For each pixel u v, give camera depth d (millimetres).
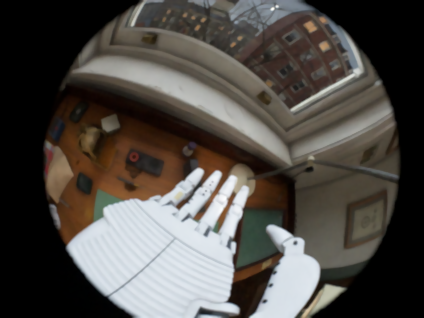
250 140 348
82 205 110
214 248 54
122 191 220
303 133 438
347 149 271
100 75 100
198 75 283
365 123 145
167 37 154
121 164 238
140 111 261
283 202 635
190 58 240
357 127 190
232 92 337
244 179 439
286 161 449
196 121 354
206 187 122
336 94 213
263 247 424
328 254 384
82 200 116
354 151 285
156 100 257
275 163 526
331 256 341
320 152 365
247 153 439
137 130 291
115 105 221
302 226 786
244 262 343
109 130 211
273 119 416
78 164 129
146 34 116
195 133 348
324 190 734
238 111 346
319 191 779
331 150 324
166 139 346
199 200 103
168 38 159
